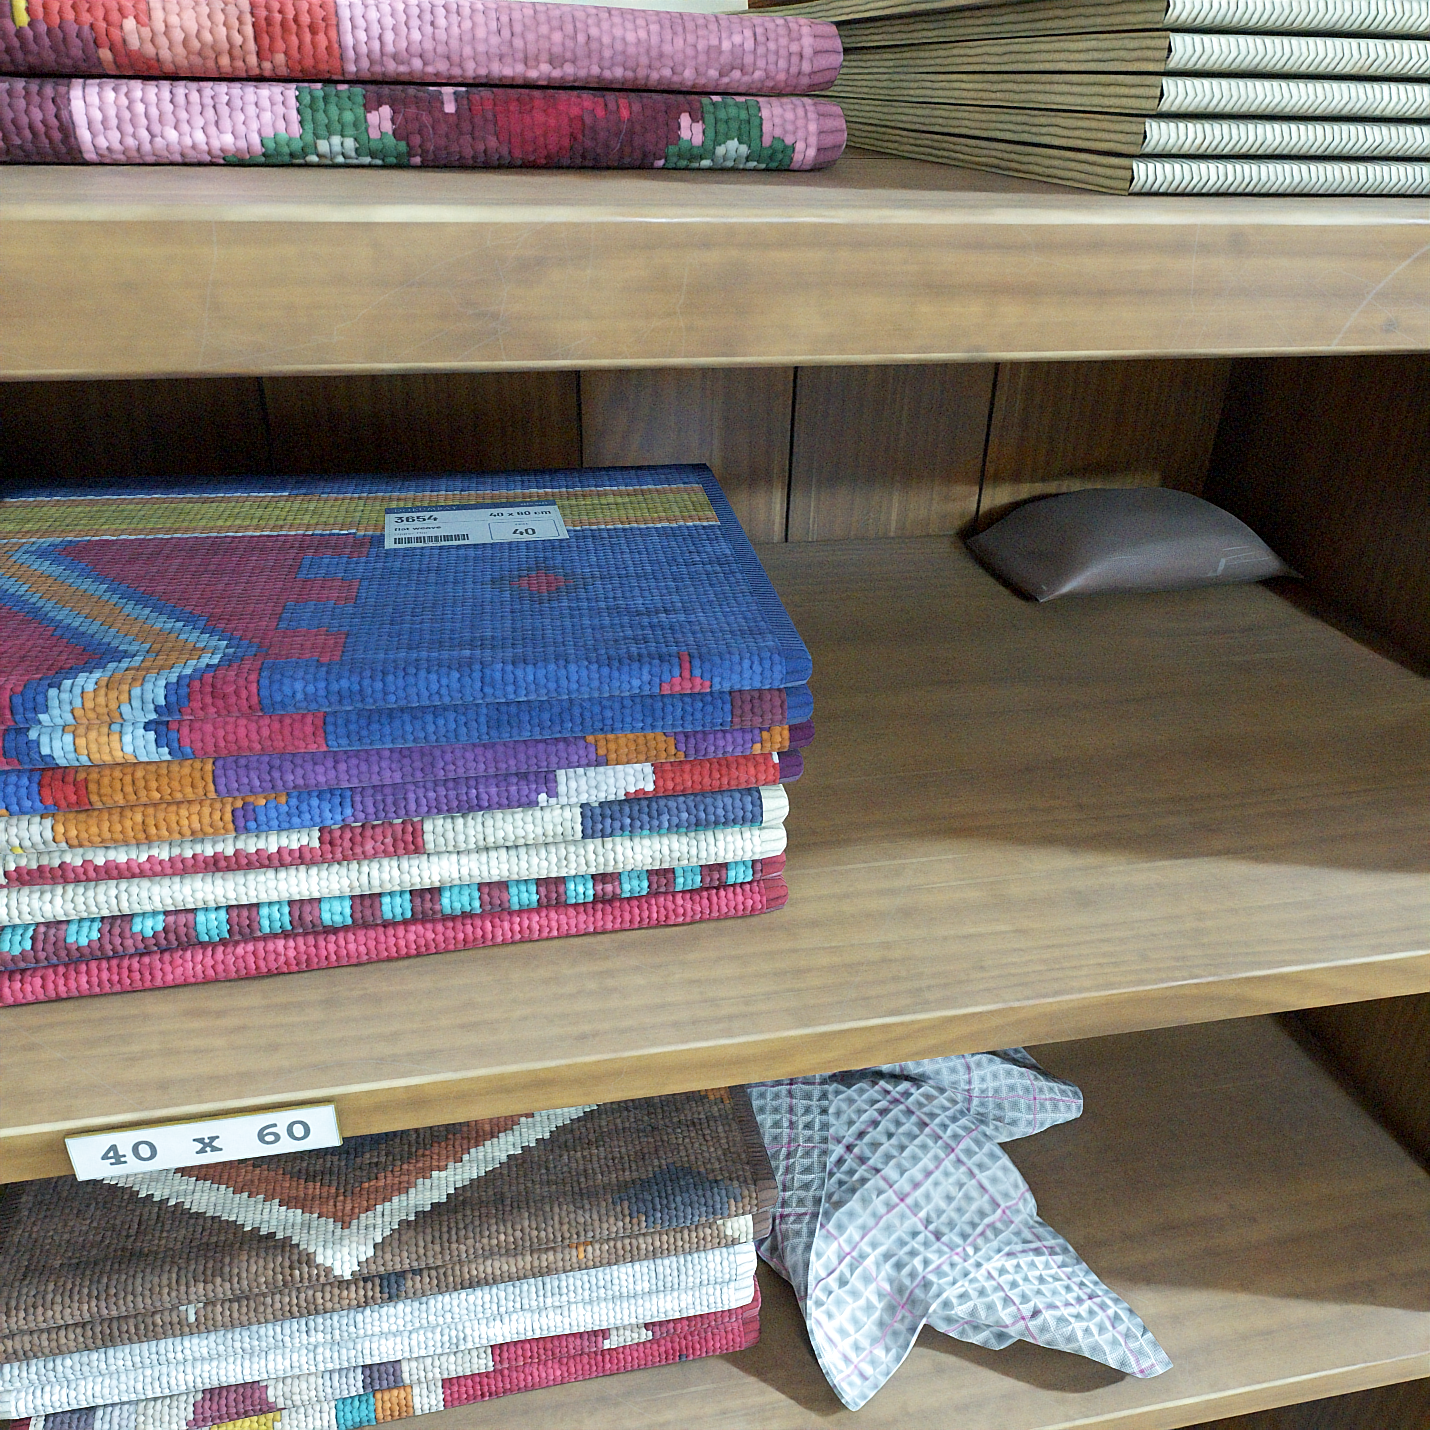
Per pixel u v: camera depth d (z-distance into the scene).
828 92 0.451
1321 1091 0.663
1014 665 0.582
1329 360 0.649
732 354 0.235
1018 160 0.311
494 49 0.276
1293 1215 0.589
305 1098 0.330
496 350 0.226
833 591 0.660
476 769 0.350
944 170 0.328
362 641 0.346
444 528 0.430
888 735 0.517
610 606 0.374
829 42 0.294
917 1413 0.497
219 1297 0.431
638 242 0.222
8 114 0.259
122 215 0.204
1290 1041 0.697
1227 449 0.742
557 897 0.378
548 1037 0.351
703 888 0.397
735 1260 0.481
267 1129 0.328
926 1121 0.585
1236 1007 0.390
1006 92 0.314
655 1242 0.469
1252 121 0.269
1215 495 0.758
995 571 0.692
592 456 0.679
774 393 0.683
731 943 0.391
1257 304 0.252
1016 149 0.312
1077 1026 0.379
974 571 0.692
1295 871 0.435
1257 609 0.652
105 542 0.411
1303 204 0.260
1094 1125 0.637
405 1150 0.478
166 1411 0.457
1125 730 0.526
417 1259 0.443
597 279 0.223
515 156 0.290
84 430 0.619
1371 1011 0.654
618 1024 0.356
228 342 0.216
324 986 0.368
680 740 0.360
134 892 0.350
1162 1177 0.608
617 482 0.490
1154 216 0.240
